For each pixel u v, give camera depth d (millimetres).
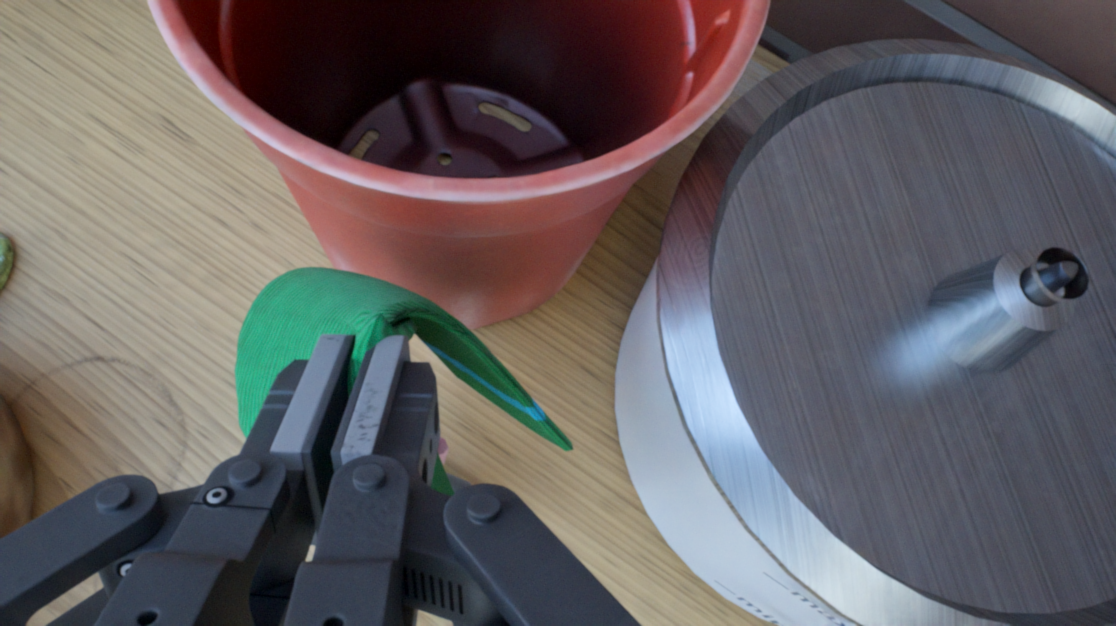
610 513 329
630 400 305
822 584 213
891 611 210
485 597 125
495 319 336
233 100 193
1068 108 274
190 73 195
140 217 350
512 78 375
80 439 316
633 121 313
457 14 346
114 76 371
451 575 124
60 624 130
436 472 205
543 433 244
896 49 271
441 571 125
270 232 354
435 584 127
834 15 380
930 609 209
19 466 295
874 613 211
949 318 241
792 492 224
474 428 334
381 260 272
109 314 334
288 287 231
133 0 386
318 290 217
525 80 373
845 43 389
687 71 257
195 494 134
